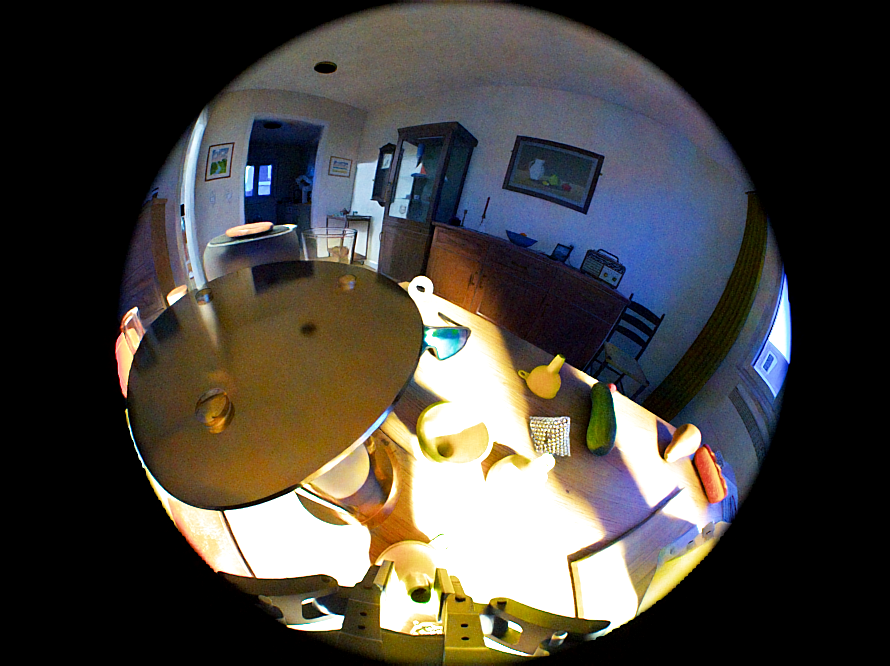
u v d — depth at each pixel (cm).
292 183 318.0
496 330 42.7
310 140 250.5
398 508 12.6
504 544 11.1
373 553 8.8
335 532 9.0
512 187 139.9
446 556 9.7
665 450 19.7
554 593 6.3
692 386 78.7
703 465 13.9
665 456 18.6
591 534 11.2
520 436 21.8
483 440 14.9
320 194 203.0
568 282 112.4
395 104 146.0
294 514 8.9
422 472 16.0
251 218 277.9
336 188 217.2
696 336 93.4
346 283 6.6
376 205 227.5
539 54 40.2
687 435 18.0
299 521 8.6
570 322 120.5
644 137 60.9
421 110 139.2
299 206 243.4
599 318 108.4
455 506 13.8
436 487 15.1
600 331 110.4
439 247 152.4
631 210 98.0
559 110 86.4
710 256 66.9
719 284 67.3
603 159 90.4
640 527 9.7
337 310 5.2
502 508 14.1
